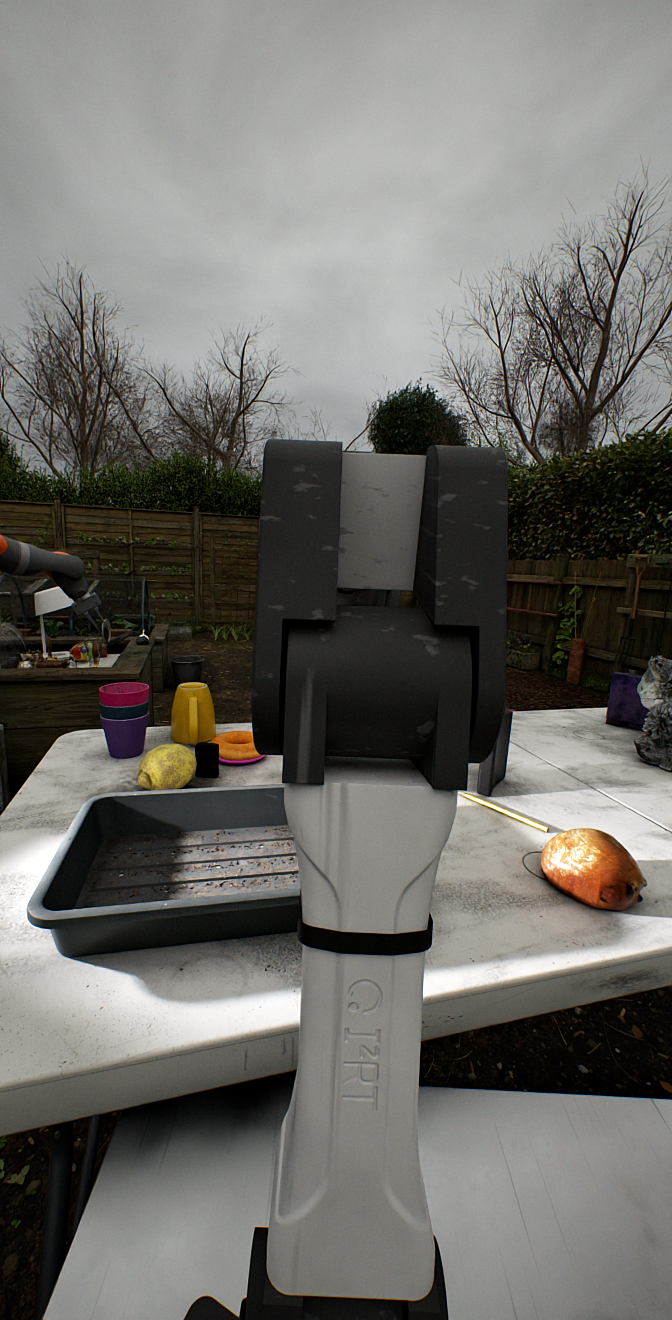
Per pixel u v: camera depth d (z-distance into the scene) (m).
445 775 0.176
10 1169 0.902
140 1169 0.350
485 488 0.180
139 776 0.727
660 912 0.535
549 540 7.402
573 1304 0.294
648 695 0.966
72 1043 0.366
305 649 0.177
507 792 0.813
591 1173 0.358
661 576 4.318
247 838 0.640
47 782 0.784
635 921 0.519
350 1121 0.184
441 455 0.182
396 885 0.181
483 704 0.175
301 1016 0.189
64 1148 0.583
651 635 4.420
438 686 0.175
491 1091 0.412
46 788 0.764
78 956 0.446
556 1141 0.378
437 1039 1.183
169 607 7.705
